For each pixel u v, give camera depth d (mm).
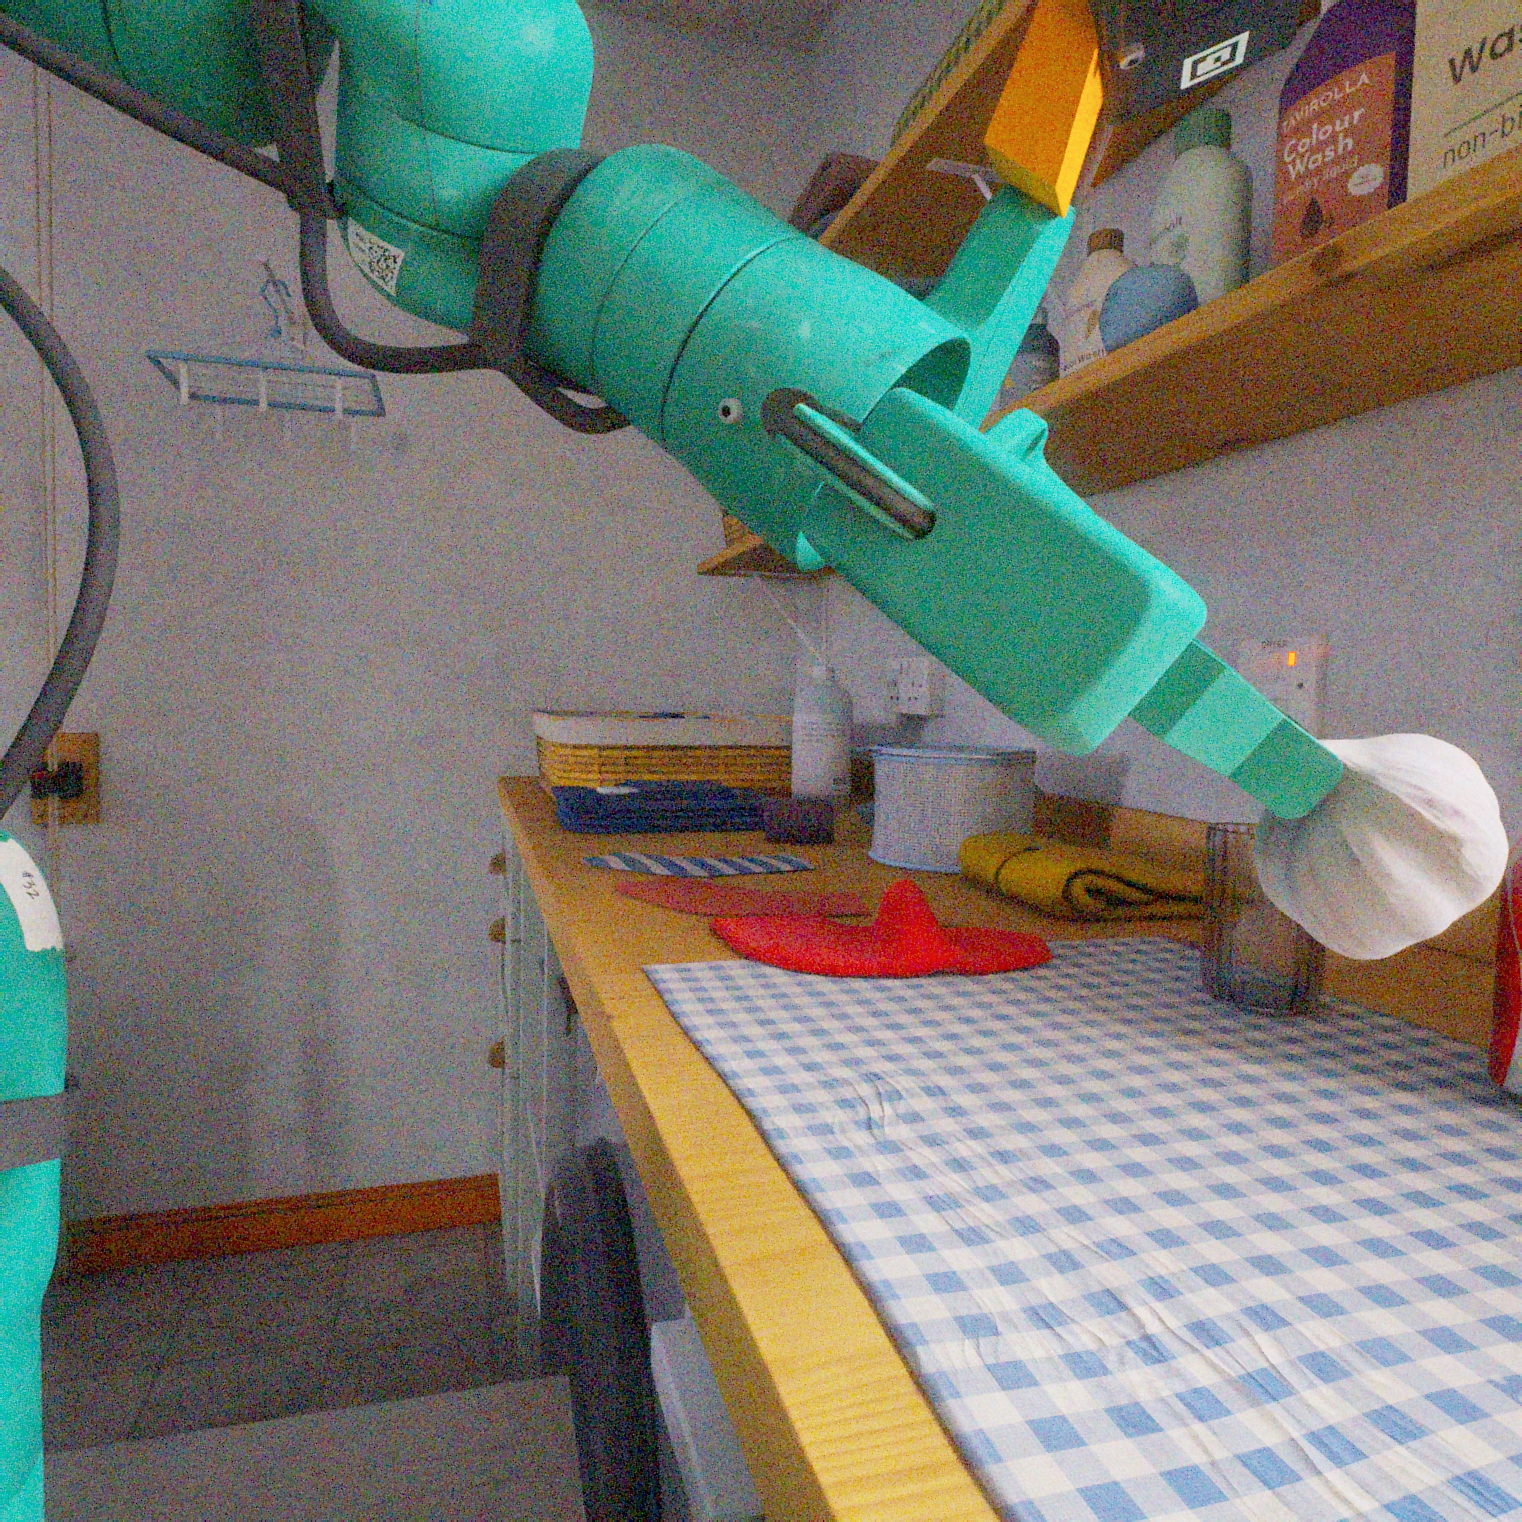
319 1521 449
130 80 304
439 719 1968
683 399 264
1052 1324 282
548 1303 1028
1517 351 663
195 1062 1880
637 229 260
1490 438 713
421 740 1960
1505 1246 327
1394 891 221
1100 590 168
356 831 1936
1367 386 742
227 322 1825
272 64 278
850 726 1502
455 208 295
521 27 270
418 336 1917
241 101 307
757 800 1307
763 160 2085
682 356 259
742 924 728
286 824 1901
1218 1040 521
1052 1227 333
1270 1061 492
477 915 2009
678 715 1566
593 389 292
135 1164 1861
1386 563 792
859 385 243
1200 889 815
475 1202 2023
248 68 300
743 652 2133
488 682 1990
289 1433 501
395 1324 1705
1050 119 241
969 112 1011
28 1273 279
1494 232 497
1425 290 568
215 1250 1891
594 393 296
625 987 596
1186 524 1010
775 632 2151
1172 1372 263
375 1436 501
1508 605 700
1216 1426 243
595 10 1974
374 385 1662
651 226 260
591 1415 699
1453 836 218
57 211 1742
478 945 2013
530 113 282
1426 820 220
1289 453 885
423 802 1968
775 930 713
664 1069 468
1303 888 234
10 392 1738
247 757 1875
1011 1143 396
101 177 1757
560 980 1077
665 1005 563
